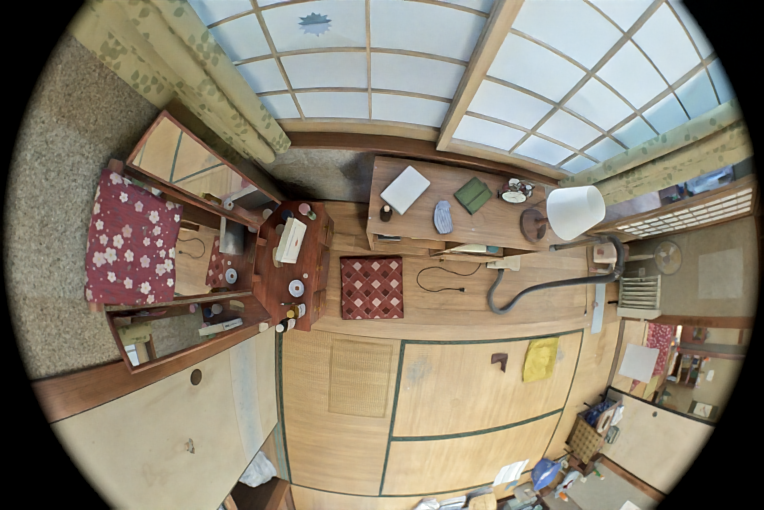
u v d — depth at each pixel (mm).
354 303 1330
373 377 1296
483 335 1356
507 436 1216
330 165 943
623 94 242
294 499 1026
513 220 750
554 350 1308
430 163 770
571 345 1348
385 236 1014
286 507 864
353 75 482
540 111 445
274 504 745
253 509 604
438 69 434
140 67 163
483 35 289
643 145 285
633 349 1225
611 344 1344
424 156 738
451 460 1180
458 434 1227
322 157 870
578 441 976
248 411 838
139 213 277
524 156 680
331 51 386
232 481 474
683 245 685
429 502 1035
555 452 1147
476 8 242
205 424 488
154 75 197
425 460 1181
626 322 1381
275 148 652
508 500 978
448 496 1088
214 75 279
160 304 413
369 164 911
